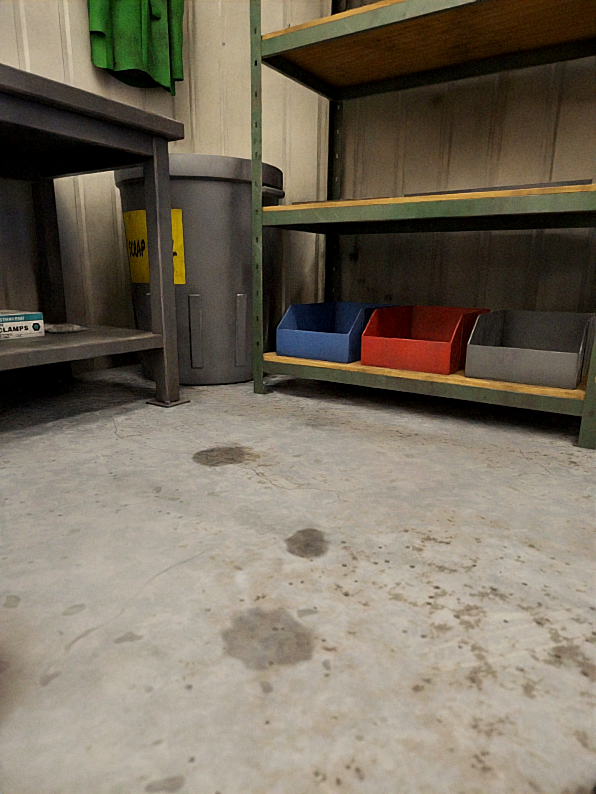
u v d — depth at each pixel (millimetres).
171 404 1479
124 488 923
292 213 1457
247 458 1078
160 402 1500
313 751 421
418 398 1613
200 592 628
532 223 1526
